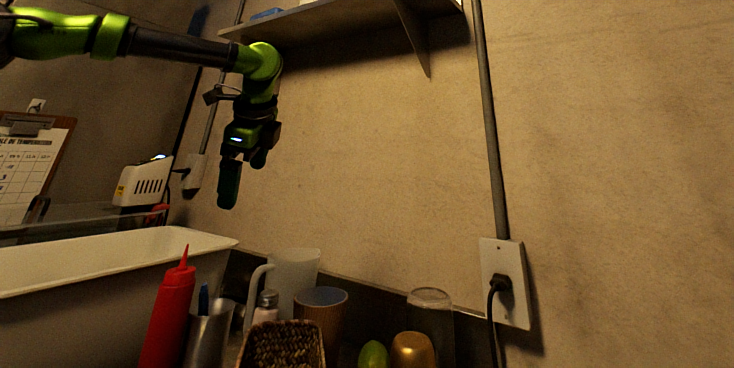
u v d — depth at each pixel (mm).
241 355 438
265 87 507
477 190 674
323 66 1074
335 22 947
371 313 658
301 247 842
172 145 1280
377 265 721
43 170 968
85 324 491
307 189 907
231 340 653
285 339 523
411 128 811
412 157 779
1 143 913
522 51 740
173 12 1399
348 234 787
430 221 698
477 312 575
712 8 587
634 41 631
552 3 748
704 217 491
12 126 930
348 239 782
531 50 730
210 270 653
